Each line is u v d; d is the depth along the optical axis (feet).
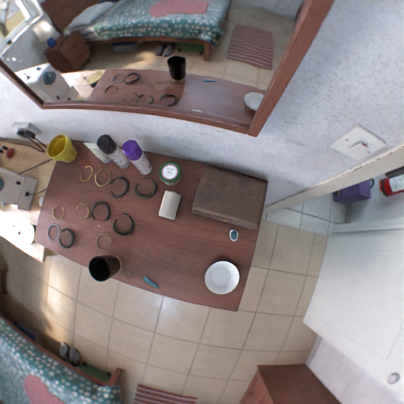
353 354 1.979
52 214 1.876
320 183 1.543
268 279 4.409
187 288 1.748
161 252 1.810
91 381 2.854
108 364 3.922
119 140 1.867
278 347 4.033
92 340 4.065
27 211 2.247
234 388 3.784
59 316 4.162
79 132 1.814
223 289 1.696
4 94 0.991
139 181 1.934
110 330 4.150
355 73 0.444
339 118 0.732
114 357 3.982
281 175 1.724
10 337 2.624
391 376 0.893
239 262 1.790
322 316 3.460
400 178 2.345
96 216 1.872
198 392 3.771
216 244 1.822
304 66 0.543
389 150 0.708
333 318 3.065
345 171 1.175
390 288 1.925
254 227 1.604
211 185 1.636
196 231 1.845
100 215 1.874
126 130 1.594
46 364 2.595
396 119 0.504
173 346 4.095
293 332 4.106
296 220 4.665
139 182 1.933
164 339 4.134
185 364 3.984
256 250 4.544
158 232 1.844
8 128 1.928
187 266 1.787
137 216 1.872
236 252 1.807
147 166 1.802
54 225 1.853
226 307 1.710
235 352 4.046
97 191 1.919
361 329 2.146
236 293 1.735
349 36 0.314
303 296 4.296
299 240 4.572
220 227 1.851
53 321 4.117
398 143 0.625
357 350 1.950
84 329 4.123
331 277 3.794
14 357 2.270
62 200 1.905
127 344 4.082
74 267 4.453
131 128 1.537
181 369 3.949
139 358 4.002
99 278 1.469
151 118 1.310
